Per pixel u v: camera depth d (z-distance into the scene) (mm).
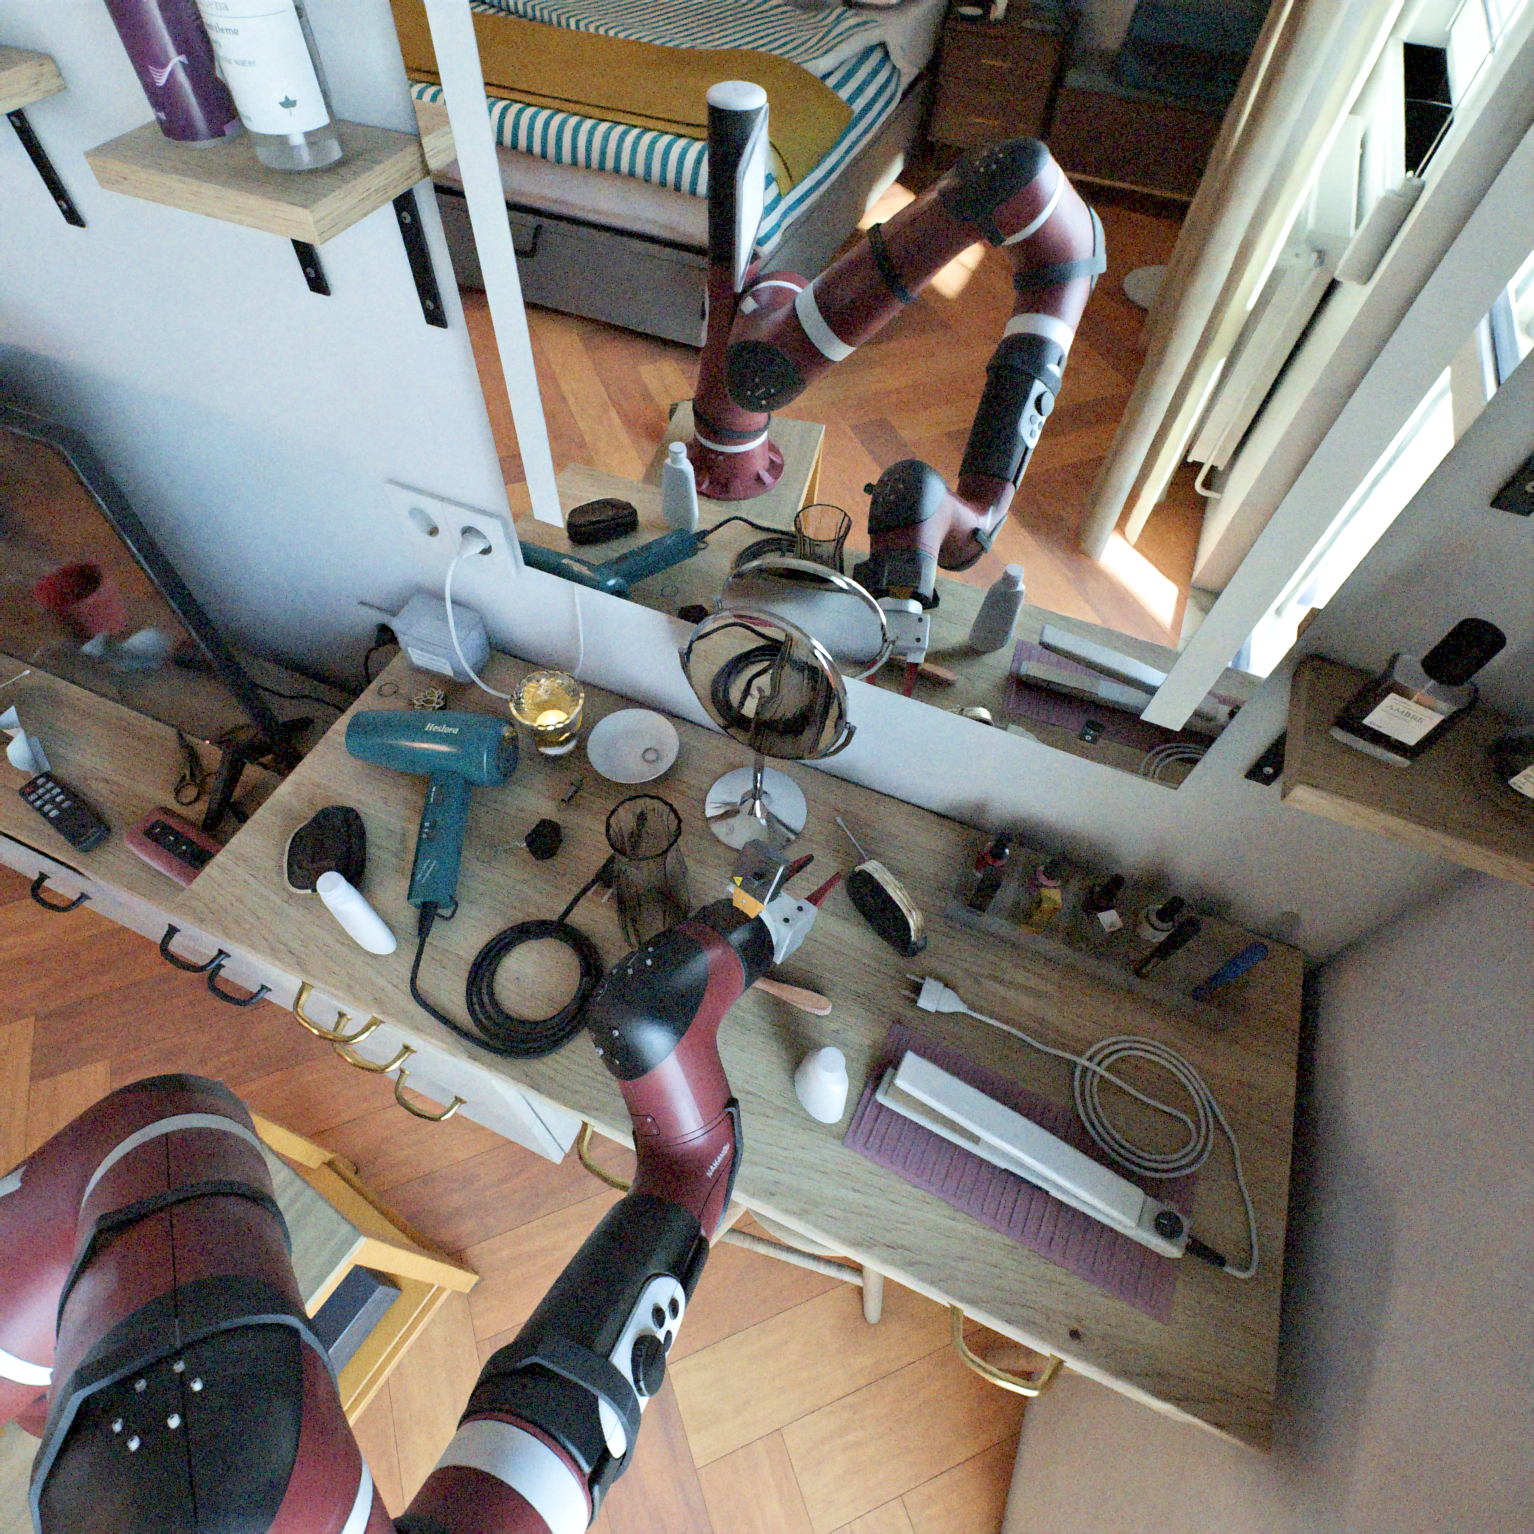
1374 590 601
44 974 1649
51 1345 579
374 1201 1325
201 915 917
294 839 953
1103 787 867
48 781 1265
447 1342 1335
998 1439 1285
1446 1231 627
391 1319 1226
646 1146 698
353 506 1032
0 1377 560
